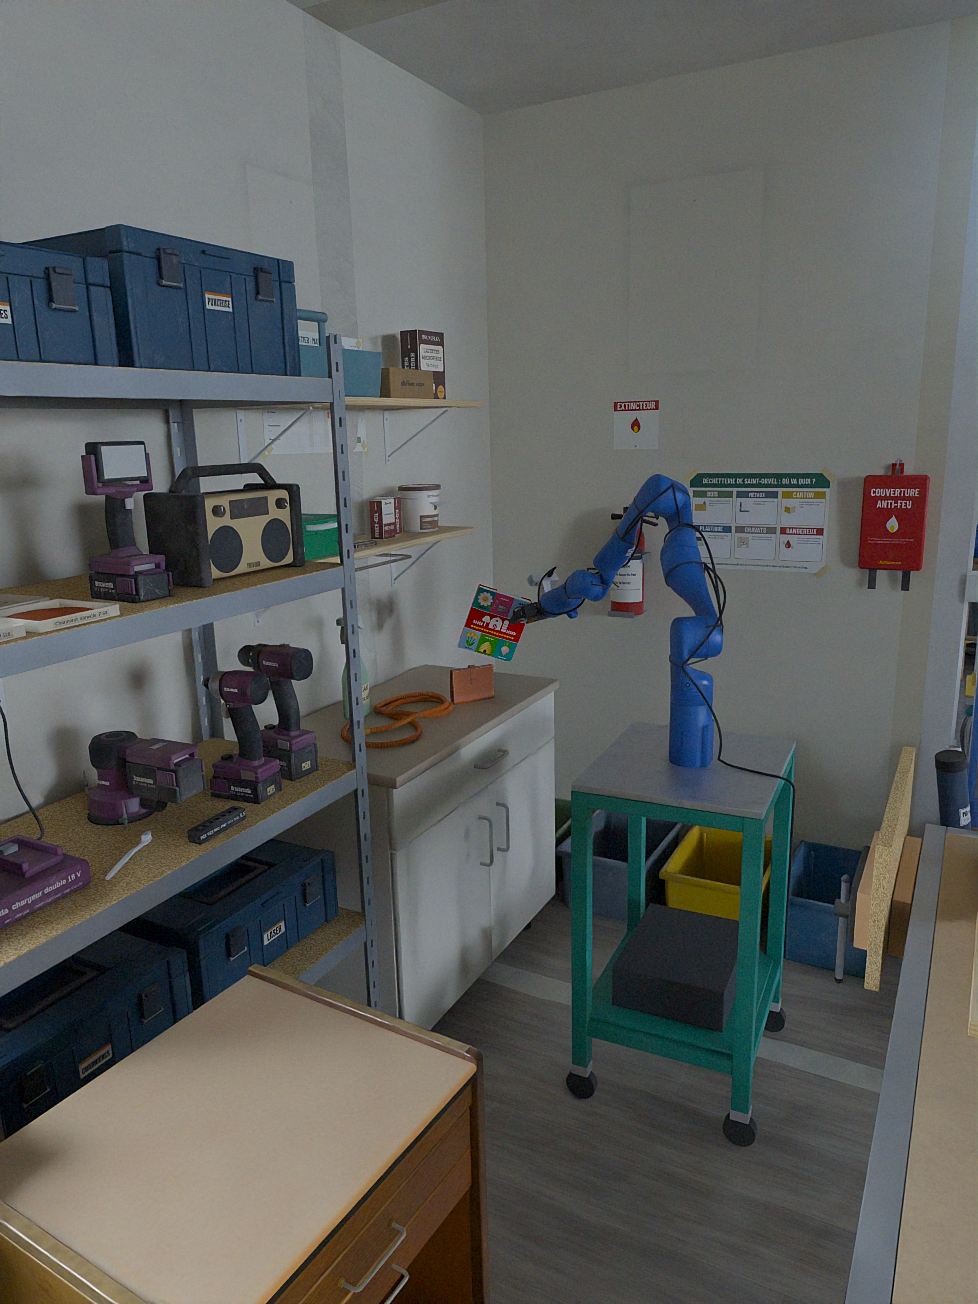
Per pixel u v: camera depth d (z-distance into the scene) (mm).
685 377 2851
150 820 1669
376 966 2032
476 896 2401
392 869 2052
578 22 2304
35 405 1652
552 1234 1792
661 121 2721
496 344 3123
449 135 2812
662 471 2950
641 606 3005
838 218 2559
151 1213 995
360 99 2421
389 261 2599
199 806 1727
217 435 2082
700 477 2895
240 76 2045
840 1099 2127
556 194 2915
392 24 2287
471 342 3041
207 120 1974
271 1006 1349
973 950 1106
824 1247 1748
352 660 1850
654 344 2873
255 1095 1168
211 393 1456
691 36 2406
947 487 2578
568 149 2866
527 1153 1994
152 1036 1563
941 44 2363
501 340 3111
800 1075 2209
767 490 2808
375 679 2725
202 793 1789
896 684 2757
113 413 1831
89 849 1558
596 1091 2174
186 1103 1157
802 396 2704
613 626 3148
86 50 1706
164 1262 935
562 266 2956
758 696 2963
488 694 2527
